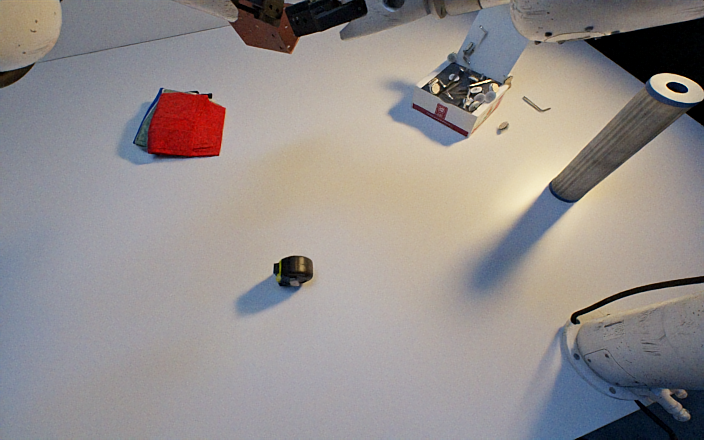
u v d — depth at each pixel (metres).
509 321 0.473
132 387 0.441
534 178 0.618
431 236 0.556
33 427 0.419
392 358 0.450
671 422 0.963
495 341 0.458
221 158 0.675
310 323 0.481
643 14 0.140
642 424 0.963
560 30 0.164
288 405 0.423
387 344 0.461
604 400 0.414
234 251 0.552
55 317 0.499
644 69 1.301
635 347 0.350
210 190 0.629
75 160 0.686
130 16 0.883
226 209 0.602
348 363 0.449
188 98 0.704
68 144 0.715
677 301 0.321
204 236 0.571
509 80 0.672
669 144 0.655
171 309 0.500
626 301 0.483
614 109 0.718
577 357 0.438
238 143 0.698
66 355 0.467
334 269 0.528
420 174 0.633
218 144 0.690
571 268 0.515
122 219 0.597
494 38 0.672
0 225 0.599
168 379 0.445
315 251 0.547
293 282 0.477
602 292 0.492
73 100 0.803
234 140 0.704
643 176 0.612
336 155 0.669
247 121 0.737
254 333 0.475
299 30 0.336
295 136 0.705
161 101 0.685
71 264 0.549
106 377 0.449
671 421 0.964
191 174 0.653
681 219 0.558
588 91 0.756
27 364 0.462
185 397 0.432
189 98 0.705
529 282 0.504
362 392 0.428
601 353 0.399
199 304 0.503
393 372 0.440
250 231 0.573
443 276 0.515
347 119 0.730
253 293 0.510
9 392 0.443
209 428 0.412
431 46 0.884
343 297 0.501
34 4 0.134
